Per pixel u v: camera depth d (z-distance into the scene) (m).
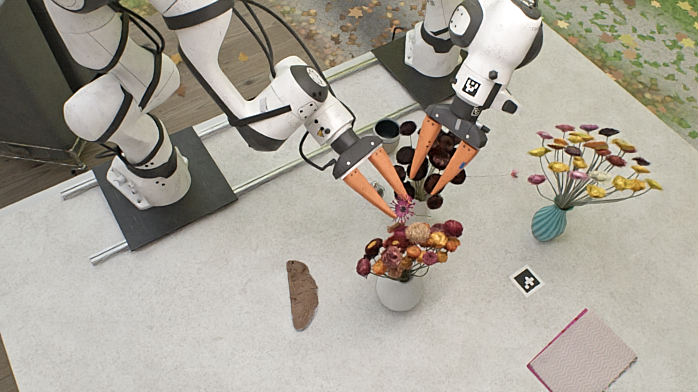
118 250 1.290
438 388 1.172
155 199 1.332
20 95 1.878
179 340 1.198
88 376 1.145
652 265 1.366
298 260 1.321
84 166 2.257
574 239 1.396
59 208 1.363
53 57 1.976
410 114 1.599
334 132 1.027
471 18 0.894
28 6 1.788
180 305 1.242
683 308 1.306
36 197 1.380
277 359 1.188
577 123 1.616
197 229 1.352
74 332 1.195
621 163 1.067
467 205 1.435
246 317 1.236
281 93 0.937
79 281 1.260
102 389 1.133
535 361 1.204
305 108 0.950
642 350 1.243
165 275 1.281
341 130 1.040
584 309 1.288
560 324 1.267
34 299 1.230
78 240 1.318
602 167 1.530
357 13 3.029
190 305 1.244
